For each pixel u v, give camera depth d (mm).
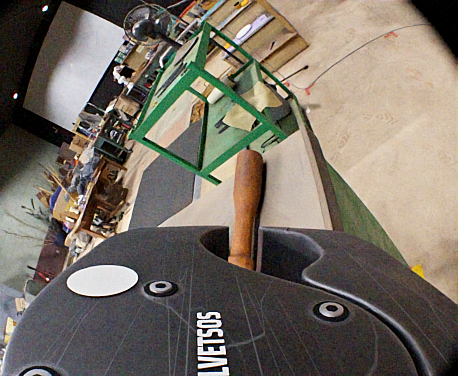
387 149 1006
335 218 214
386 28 1151
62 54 5941
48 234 7707
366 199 1030
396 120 995
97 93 7341
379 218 944
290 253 76
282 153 294
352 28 1449
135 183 4102
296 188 257
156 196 3061
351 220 270
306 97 1634
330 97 1441
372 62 1213
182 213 430
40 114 7807
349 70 1367
